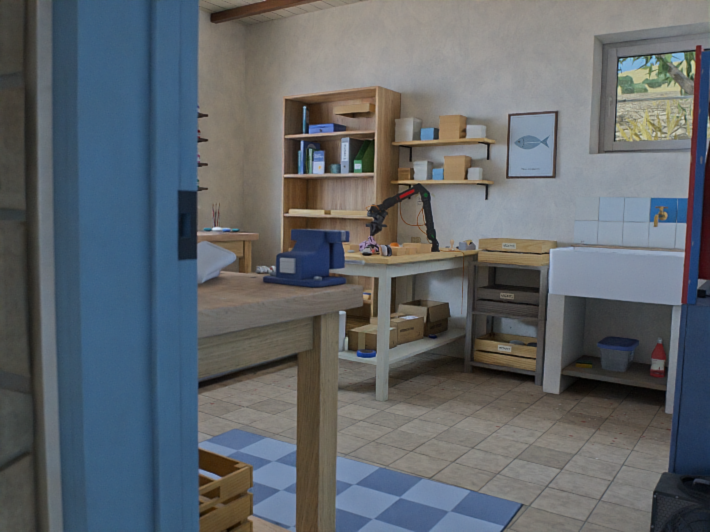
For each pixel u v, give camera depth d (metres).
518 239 4.226
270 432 2.965
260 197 5.600
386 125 4.585
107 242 0.732
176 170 0.792
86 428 0.724
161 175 0.773
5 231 0.691
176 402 0.817
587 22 3.926
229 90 5.479
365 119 4.896
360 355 3.581
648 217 3.788
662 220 3.741
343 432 2.984
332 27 5.045
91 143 0.706
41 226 0.719
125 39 0.731
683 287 1.843
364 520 2.116
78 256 0.705
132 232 0.759
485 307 4.073
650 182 3.778
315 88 5.179
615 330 3.949
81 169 0.698
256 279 1.544
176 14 0.774
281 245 5.068
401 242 4.803
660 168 3.741
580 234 4.028
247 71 5.600
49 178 0.723
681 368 1.860
